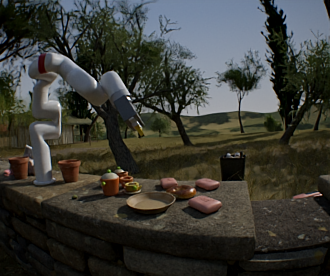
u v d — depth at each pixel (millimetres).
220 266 367
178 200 596
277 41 10569
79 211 510
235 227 383
